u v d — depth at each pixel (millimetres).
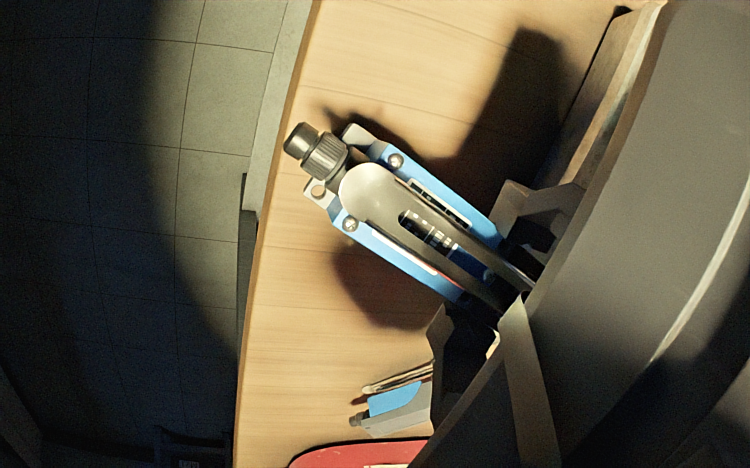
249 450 390
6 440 1103
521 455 66
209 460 1881
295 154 117
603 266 71
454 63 199
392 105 206
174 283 1317
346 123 206
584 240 78
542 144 241
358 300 284
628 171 70
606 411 60
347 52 184
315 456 393
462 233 108
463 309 149
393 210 103
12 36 666
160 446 1738
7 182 907
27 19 661
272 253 244
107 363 1477
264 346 292
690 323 51
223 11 863
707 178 51
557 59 207
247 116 1052
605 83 189
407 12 177
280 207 227
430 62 196
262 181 961
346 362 324
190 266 1293
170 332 1448
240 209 991
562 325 77
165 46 871
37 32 700
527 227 121
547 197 105
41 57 748
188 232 1216
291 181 219
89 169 996
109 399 1628
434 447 105
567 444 65
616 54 182
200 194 1152
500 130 229
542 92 219
